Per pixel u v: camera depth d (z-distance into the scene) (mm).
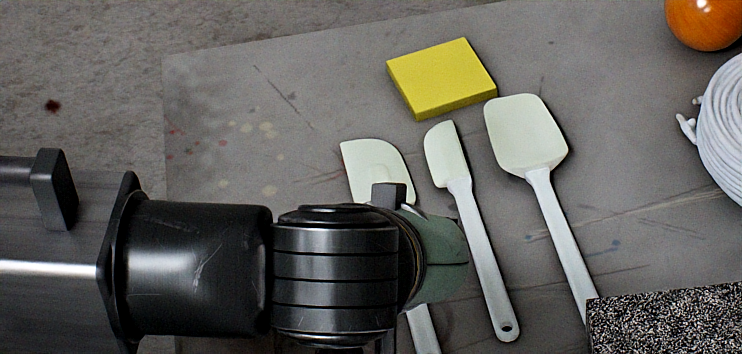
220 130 1317
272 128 1314
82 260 692
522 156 1241
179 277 697
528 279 1158
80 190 728
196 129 1320
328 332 690
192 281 698
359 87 1346
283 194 1251
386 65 1357
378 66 1366
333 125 1311
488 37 1384
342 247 693
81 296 699
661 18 1385
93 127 1576
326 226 705
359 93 1340
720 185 1192
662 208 1203
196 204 726
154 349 1815
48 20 1480
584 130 1280
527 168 1230
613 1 1409
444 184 1233
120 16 1491
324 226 705
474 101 1316
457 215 1217
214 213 715
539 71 1343
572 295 1142
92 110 1562
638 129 1276
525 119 1278
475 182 1244
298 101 1338
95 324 712
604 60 1347
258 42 1405
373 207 758
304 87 1352
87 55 1515
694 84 1313
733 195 1182
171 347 1817
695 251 1165
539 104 1286
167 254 700
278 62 1381
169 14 1499
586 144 1267
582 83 1326
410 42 1388
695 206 1201
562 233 1181
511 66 1351
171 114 1338
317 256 693
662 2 1403
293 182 1261
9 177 692
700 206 1201
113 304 698
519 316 1131
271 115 1327
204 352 1126
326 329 689
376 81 1350
